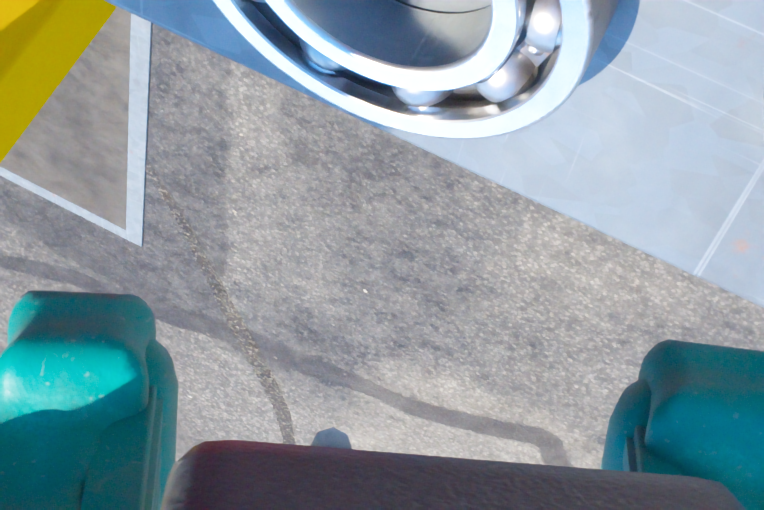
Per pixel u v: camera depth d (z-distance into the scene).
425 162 1.983
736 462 0.151
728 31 0.354
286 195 2.197
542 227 1.981
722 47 0.359
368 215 2.143
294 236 2.278
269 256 2.359
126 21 2.024
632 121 0.393
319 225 2.222
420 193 2.043
